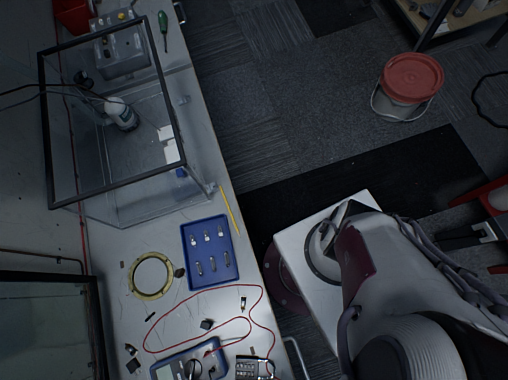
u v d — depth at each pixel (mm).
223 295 656
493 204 1251
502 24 1811
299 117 1768
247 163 1709
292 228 663
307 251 641
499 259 1385
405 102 1466
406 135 1647
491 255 1395
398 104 1503
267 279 1437
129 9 915
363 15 1966
